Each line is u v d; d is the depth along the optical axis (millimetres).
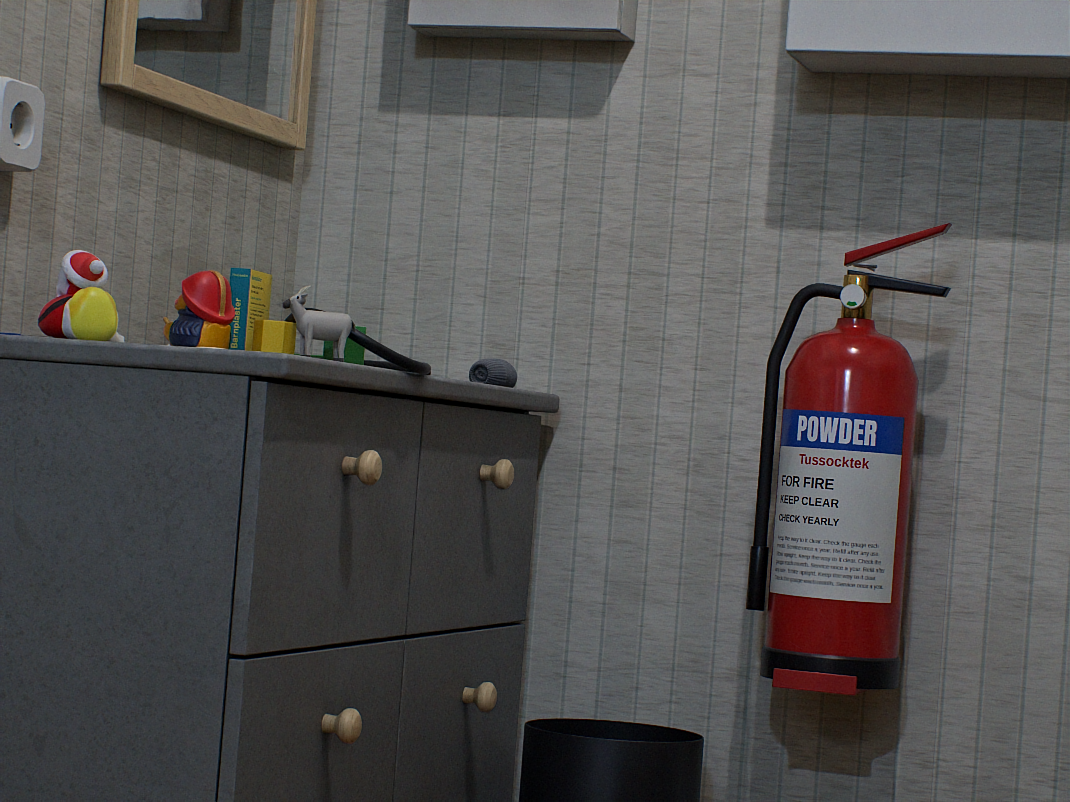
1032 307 2822
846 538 2706
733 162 2935
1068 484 2802
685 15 2960
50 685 2267
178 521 2235
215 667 2218
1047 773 2796
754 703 2900
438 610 2673
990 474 2829
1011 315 2829
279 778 2302
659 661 2936
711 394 2931
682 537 2934
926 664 2842
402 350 3051
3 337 2293
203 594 2224
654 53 2969
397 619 2560
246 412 2221
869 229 2882
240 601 2216
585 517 2971
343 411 2387
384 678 2536
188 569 2230
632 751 2717
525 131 3014
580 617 2968
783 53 2922
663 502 2943
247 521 2217
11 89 2362
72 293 2369
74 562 2264
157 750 2232
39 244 2502
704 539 2926
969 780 2822
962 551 2835
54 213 2526
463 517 2729
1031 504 2813
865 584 2708
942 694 2835
